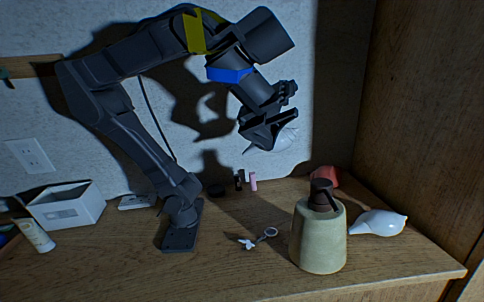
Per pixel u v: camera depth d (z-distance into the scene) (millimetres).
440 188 452
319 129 680
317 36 552
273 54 317
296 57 571
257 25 302
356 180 695
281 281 416
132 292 422
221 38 318
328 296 434
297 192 667
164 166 479
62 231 598
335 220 368
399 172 550
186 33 308
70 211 582
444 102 414
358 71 606
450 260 427
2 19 473
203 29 301
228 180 735
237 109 621
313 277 417
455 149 410
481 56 351
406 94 490
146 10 489
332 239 382
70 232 591
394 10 486
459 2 369
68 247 542
